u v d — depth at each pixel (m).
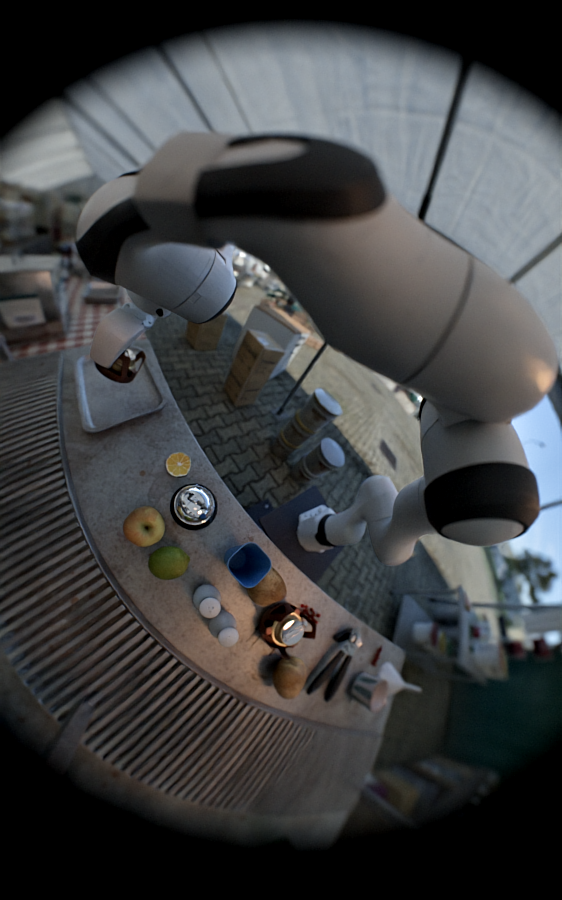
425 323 0.053
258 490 1.189
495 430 0.076
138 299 0.128
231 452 1.234
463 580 2.668
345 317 0.070
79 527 0.121
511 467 0.056
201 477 0.320
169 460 0.291
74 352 0.209
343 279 0.051
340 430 2.511
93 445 0.194
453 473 0.090
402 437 5.333
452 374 0.062
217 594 0.179
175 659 0.086
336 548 0.599
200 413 1.245
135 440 0.262
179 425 0.348
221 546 0.263
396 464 3.329
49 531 0.076
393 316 0.057
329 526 0.459
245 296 4.667
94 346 0.114
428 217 0.271
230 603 0.203
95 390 0.230
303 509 0.630
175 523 0.237
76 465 0.157
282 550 0.481
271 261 0.052
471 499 0.069
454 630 0.803
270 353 1.154
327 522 0.479
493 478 0.062
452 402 0.080
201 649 0.124
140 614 0.110
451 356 0.056
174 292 0.102
